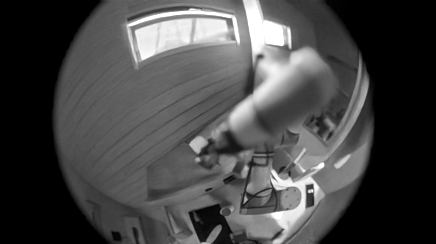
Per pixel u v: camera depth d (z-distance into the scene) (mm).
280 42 239
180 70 379
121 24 103
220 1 278
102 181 190
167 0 152
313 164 262
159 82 341
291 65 58
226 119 133
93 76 120
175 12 199
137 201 375
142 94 311
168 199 270
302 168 336
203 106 533
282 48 249
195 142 278
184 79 408
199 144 268
